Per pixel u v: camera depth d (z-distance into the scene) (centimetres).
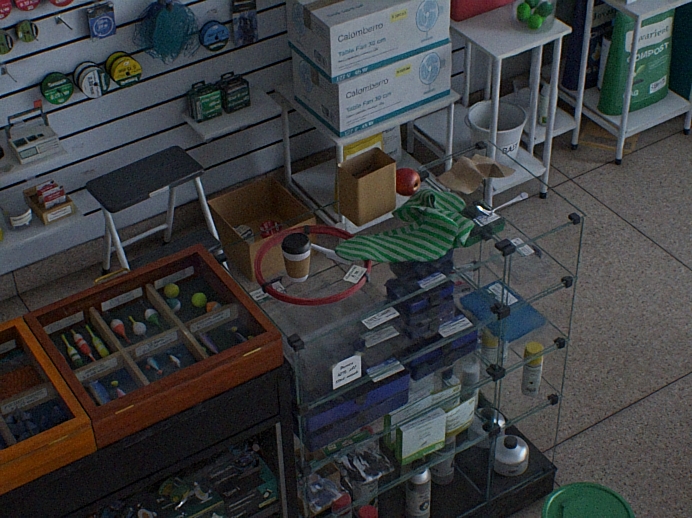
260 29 438.4
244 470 298.9
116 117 425.5
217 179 464.8
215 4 422.6
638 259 450.2
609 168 491.7
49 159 392.7
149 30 408.4
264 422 281.5
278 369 273.6
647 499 368.8
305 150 480.9
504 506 359.1
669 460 379.8
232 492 298.3
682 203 473.9
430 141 508.5
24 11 386.0
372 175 296.9
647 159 495.6
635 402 397.9
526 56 523.0
